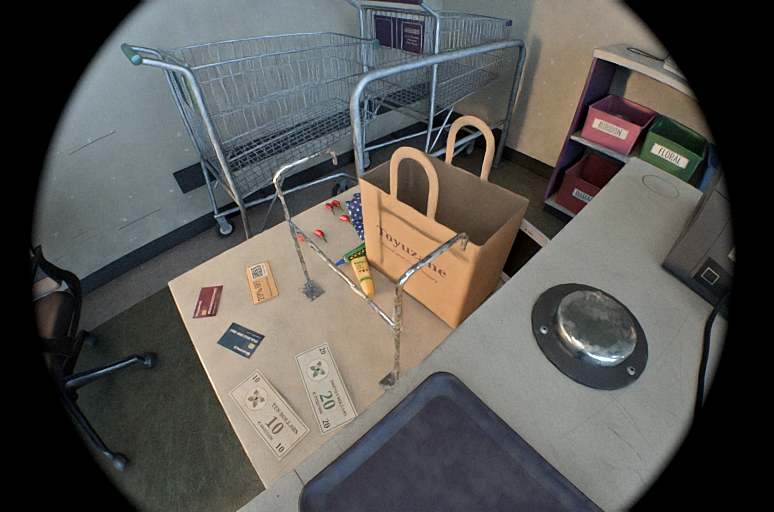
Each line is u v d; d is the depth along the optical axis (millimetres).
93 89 1013
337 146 2036
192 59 1223
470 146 2157
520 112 1914
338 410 504
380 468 180
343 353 576
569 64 1534
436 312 617
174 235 1620
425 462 181
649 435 182
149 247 1555
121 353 1209
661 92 1238
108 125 1136
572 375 214
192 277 713
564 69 1569
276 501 170
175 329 1294
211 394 1101
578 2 1313
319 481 170
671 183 390
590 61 1442
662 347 227
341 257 745
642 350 223
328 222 835
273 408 505
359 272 678
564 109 1689
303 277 705
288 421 491
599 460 177
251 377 545
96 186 1227
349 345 586
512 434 183
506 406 206
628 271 284
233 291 682
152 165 1357
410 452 185
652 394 202
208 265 738
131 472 889
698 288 256
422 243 526
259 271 716
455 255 479
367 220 620
